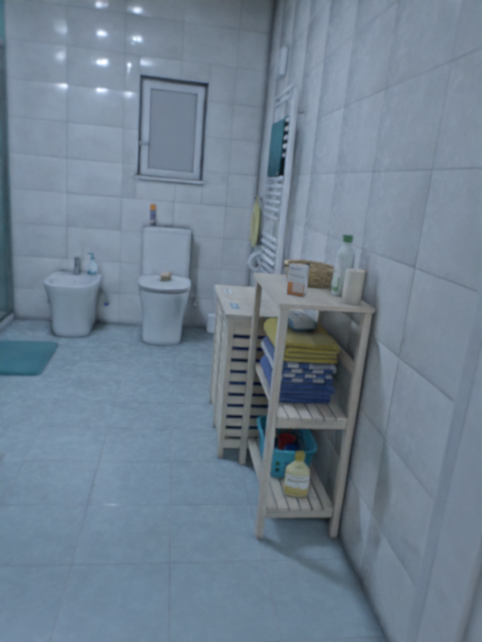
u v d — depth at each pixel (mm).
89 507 1824
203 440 2371
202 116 3804
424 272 1280
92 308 3765
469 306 1080
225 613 1427
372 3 1726
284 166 2707
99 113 3663
